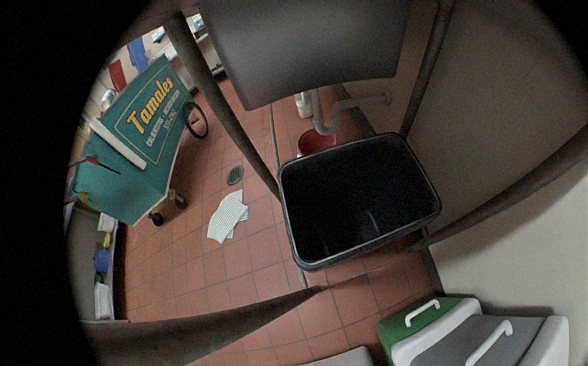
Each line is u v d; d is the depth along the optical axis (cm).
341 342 66.6
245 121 115.2
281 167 39.4
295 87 29.0
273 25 15.3
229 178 95.4
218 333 10.1
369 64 28.7
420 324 45.0
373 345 65.9
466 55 20.3
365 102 58.8
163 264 74.8
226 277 75.2
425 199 41.0
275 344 65.3
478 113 26.2
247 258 79.0
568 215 10.8
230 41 14.2
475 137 30.2
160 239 81.0
